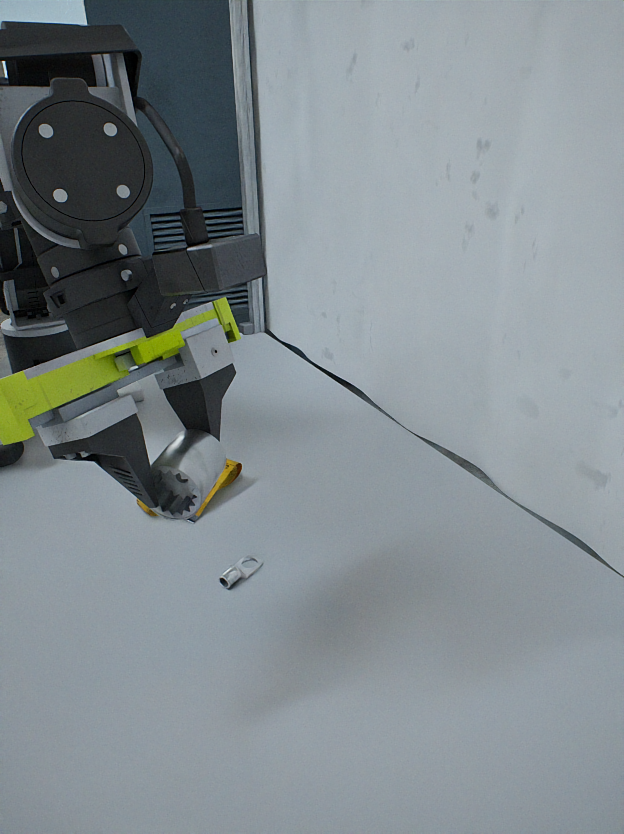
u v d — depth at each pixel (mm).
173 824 328
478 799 337
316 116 793
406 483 632
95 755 365
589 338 487
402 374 729
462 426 665
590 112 443
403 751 364
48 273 353
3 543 553
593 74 434
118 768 357
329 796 340
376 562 520
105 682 413
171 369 415
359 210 760
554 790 341
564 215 480
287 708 392
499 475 616
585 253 472
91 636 450
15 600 486
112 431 344
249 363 956
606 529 510
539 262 513
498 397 602
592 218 460
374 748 366
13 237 652
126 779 351
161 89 2478
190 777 352
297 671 418
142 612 471
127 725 383
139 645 441
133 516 587
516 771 351
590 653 427
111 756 364
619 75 419
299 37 798
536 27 478
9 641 447
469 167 569
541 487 566
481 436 642
